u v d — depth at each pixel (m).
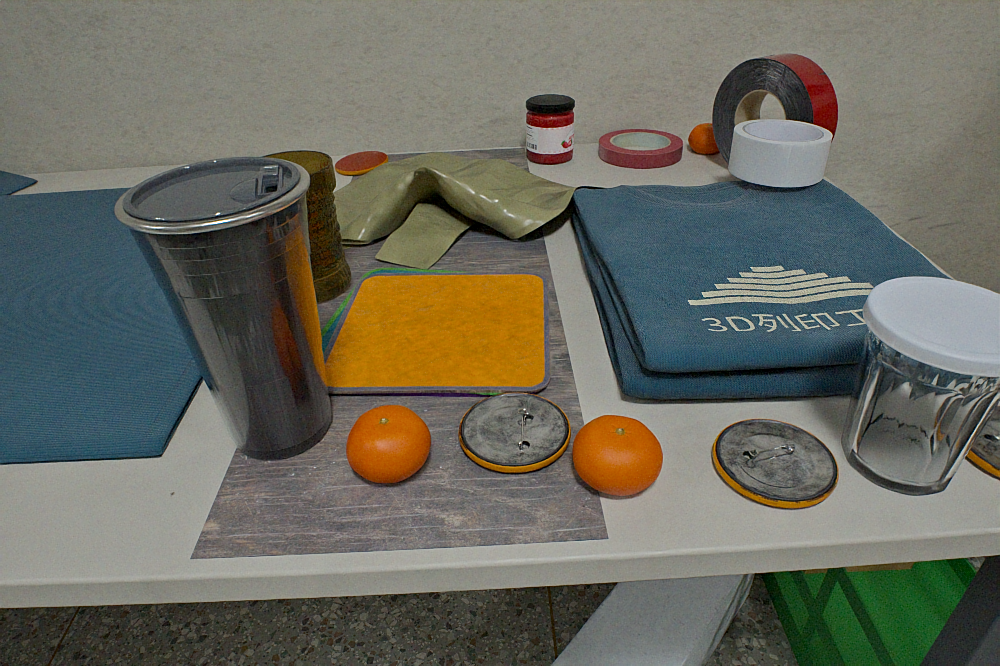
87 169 0.957
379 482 0.394
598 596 1.206
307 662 1.117
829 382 0.446
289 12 0.852
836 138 0.972
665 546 0.359
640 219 0.639
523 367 0.487
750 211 0.637
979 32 0.892
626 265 0.544
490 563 0.356
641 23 0.875
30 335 0.559
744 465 0.400
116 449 0.434
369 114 0.930
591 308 0.570
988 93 0.940
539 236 0.693
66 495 0.406
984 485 0.385
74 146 0.937
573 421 0.447
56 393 0.488
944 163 0.999
